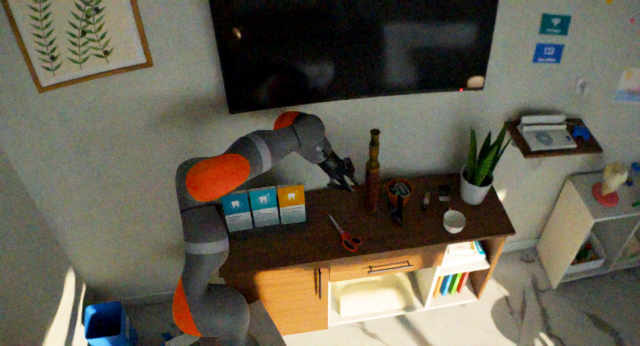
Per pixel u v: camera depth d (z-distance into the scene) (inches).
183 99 69.27
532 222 101.77
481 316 100.25
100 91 65.94
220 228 60.52
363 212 82.66
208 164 56.98
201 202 61.05
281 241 80.57
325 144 67.08
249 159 60.08
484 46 62.96
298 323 93.67
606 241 98.60
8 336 66.10
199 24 59.94
